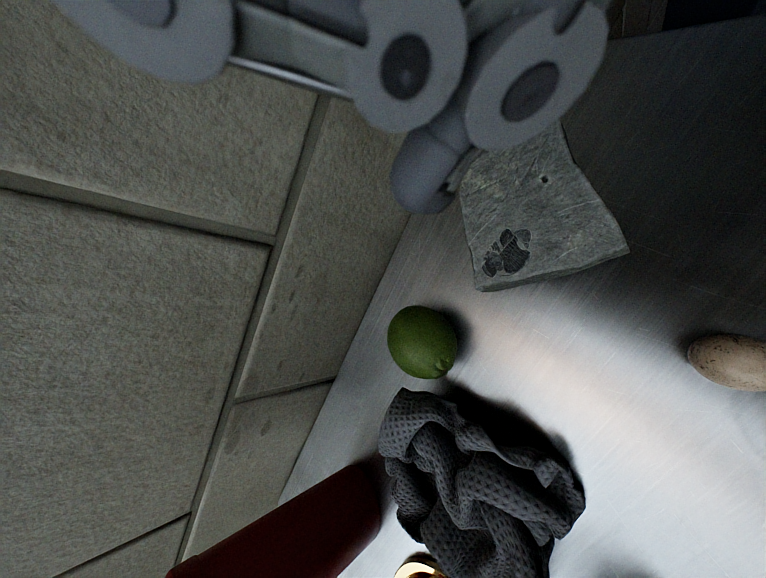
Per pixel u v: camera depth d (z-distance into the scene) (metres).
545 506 0.145
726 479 0.117
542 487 0.159
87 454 0.194
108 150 0.125
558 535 0.146
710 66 0.135
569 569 0.154
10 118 0.105
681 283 0.134
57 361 0.154
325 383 0.358
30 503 0.186
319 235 0.228
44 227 0.125
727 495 0.117
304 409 0.355
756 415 0.114
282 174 0.182
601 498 0.147
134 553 0.284
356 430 0.309
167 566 0.337
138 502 0.250
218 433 0.278
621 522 0.140
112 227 0.140
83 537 0.230
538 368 0.177
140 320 0.171
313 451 0.373
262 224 0.190
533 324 0.182
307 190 0.200
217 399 0.247
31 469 0.175
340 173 0.210
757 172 0.120
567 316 0.168
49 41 0.102
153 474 0.244
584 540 0.150
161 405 0.213
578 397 0.159
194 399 0.231
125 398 0.191
